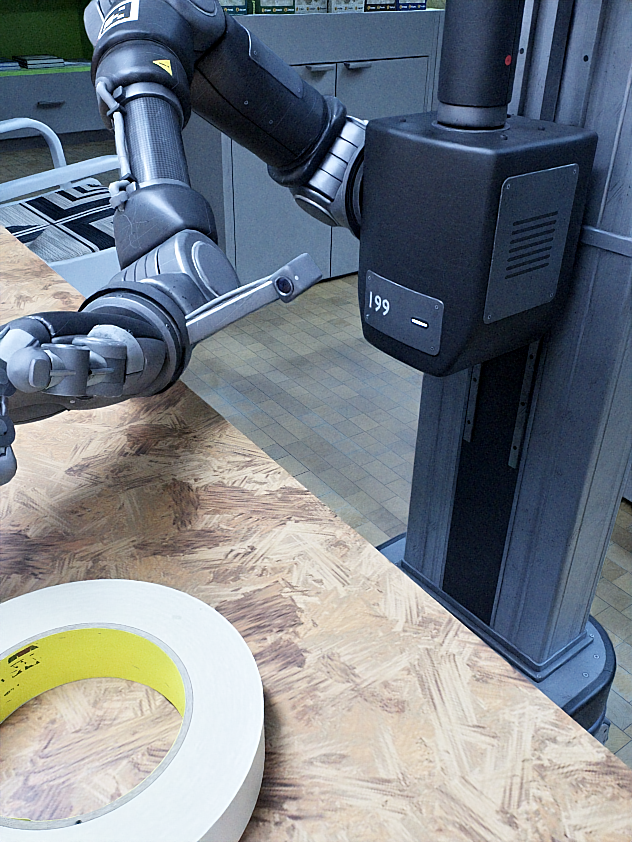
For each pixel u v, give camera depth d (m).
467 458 0.990
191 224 0.482
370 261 0.753
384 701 0.299
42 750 0.278
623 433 0.861
